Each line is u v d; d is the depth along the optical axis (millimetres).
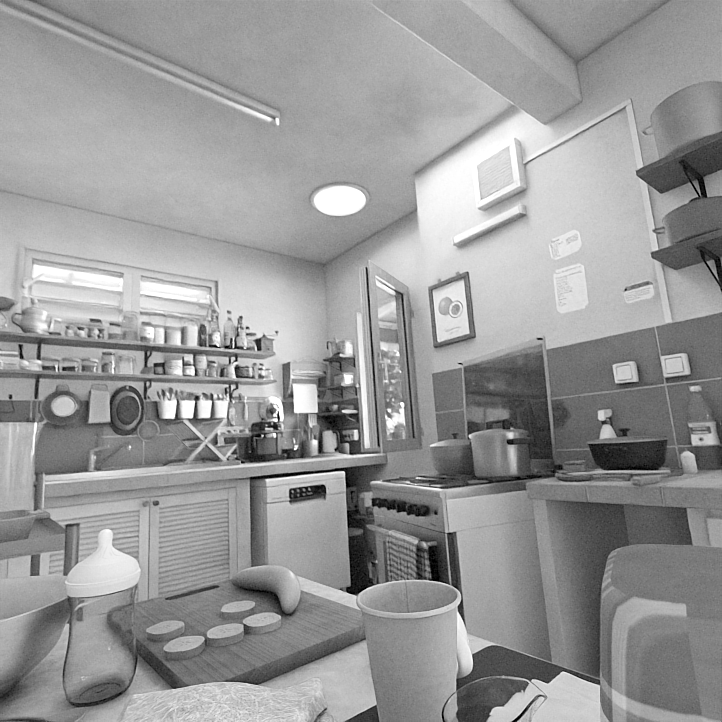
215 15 1814
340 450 3704
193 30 1873
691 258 1681
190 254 3575
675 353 1777
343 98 2293
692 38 1806
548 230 2231
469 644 559
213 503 2726
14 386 2751
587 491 1423
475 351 2523
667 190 1830
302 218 3466
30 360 2689
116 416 2999
